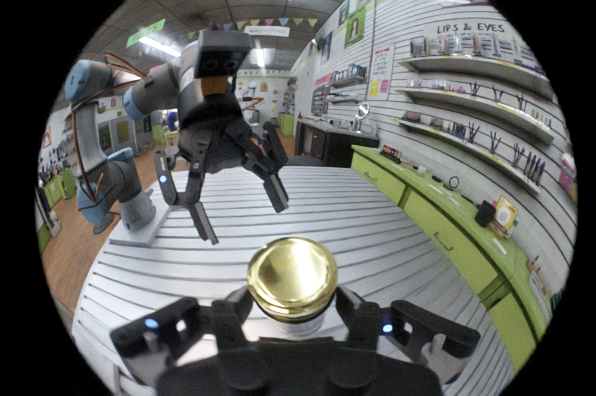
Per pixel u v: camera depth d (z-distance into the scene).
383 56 0.997
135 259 0.206
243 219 0.388
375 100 1.342
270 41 3.164
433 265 0.315
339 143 1.315
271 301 0.084
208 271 0.244
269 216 0.413
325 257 0.114
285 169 0.715
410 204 0.654
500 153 0.338
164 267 0.217
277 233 0.366
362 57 1.318
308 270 0.105
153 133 3.937
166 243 0.267
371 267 0.301
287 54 4.399
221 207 0.417
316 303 0.085
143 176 2.030
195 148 0.109
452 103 0.566
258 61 5.150
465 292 0.212
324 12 1.575
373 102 1.364
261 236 0.359
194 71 0.074
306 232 0.388
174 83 0.119
